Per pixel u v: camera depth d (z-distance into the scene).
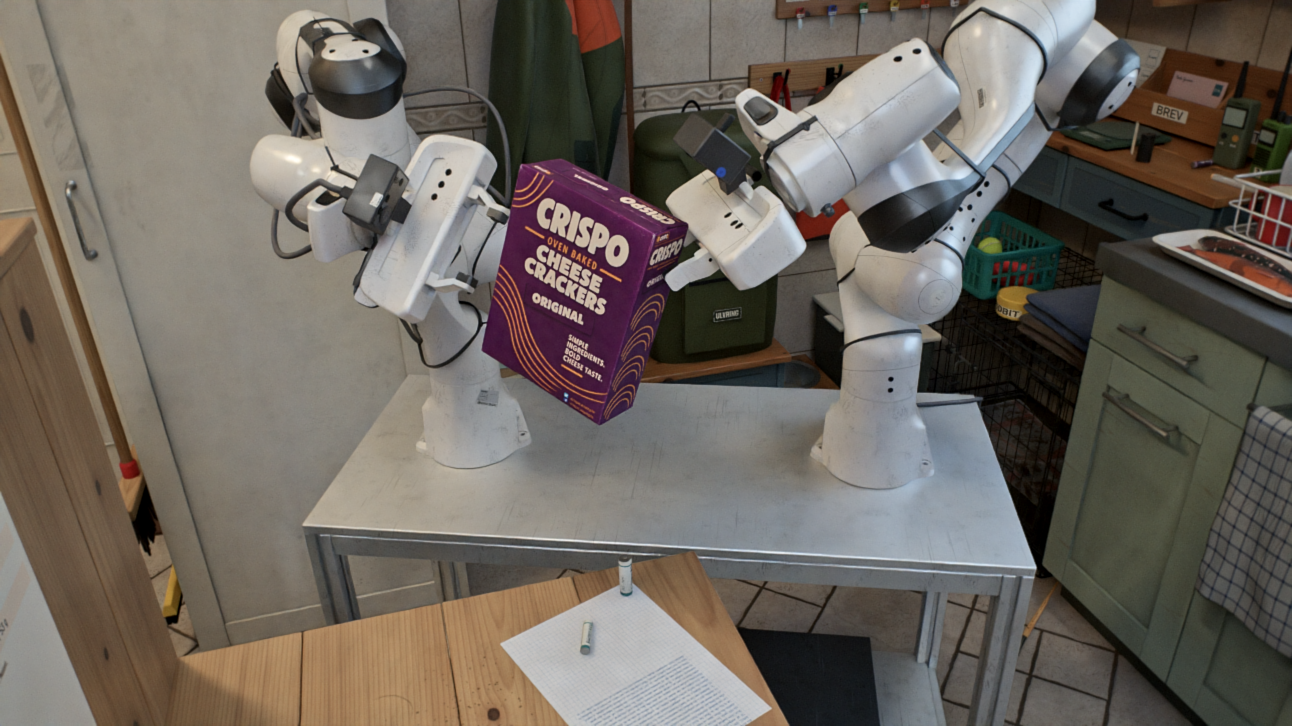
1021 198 2.928
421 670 0.993
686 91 2.494
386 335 1.994
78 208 1.719
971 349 2.968
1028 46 1.023
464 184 1.007
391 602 2.293
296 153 1.056
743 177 0.885
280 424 2.019
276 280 1.880
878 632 2.232
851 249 1.352
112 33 1.618
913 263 1.240
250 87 1.713
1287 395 1.553
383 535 1.404
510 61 2.187
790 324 2.906
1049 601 2.305
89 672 0.766
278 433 2.026
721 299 2.346
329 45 1.088
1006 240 2.983
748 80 2.519
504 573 2.456
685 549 1.343
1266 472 1.508
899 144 0.876
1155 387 1.823
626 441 1.589
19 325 0.737
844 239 1.374
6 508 0.660
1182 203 2.041
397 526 1.404
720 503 1.429
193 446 1.988
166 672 0.972
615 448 1.571
